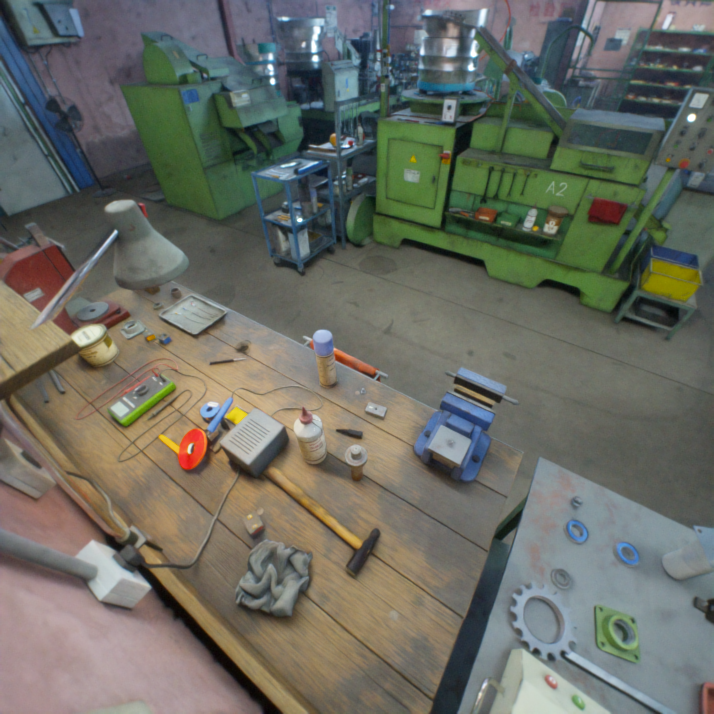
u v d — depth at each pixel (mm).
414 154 2688
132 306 1335
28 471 526
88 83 4574
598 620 642
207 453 874
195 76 3077
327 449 877
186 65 3104
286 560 676
